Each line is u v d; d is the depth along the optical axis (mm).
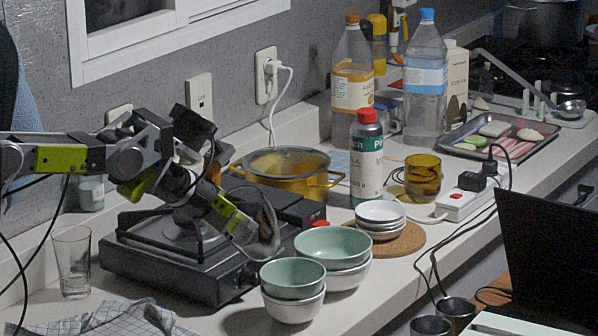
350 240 2213
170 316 2057
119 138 1665
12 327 2015
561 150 2805
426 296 2314
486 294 2338
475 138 2857
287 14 2767
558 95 3123
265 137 2681
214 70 2583
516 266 2237
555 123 2959
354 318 2071
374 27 3013
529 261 2205
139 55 2369
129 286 2193
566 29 3387
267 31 2715
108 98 2325
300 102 2871
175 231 2225
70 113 2246
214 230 2228
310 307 2014
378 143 2448
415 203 2529
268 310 2036
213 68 2579
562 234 2103
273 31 2735
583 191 2891
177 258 2129
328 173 2518
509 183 2526
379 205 2391
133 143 1662
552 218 2091
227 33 2596
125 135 1668
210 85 2561
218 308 2111
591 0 3812
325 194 2508
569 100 3120
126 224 2206
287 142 2757
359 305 2114
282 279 2090
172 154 1706
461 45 3469
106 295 2161
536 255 2182
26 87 2057
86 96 2273
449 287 2393
